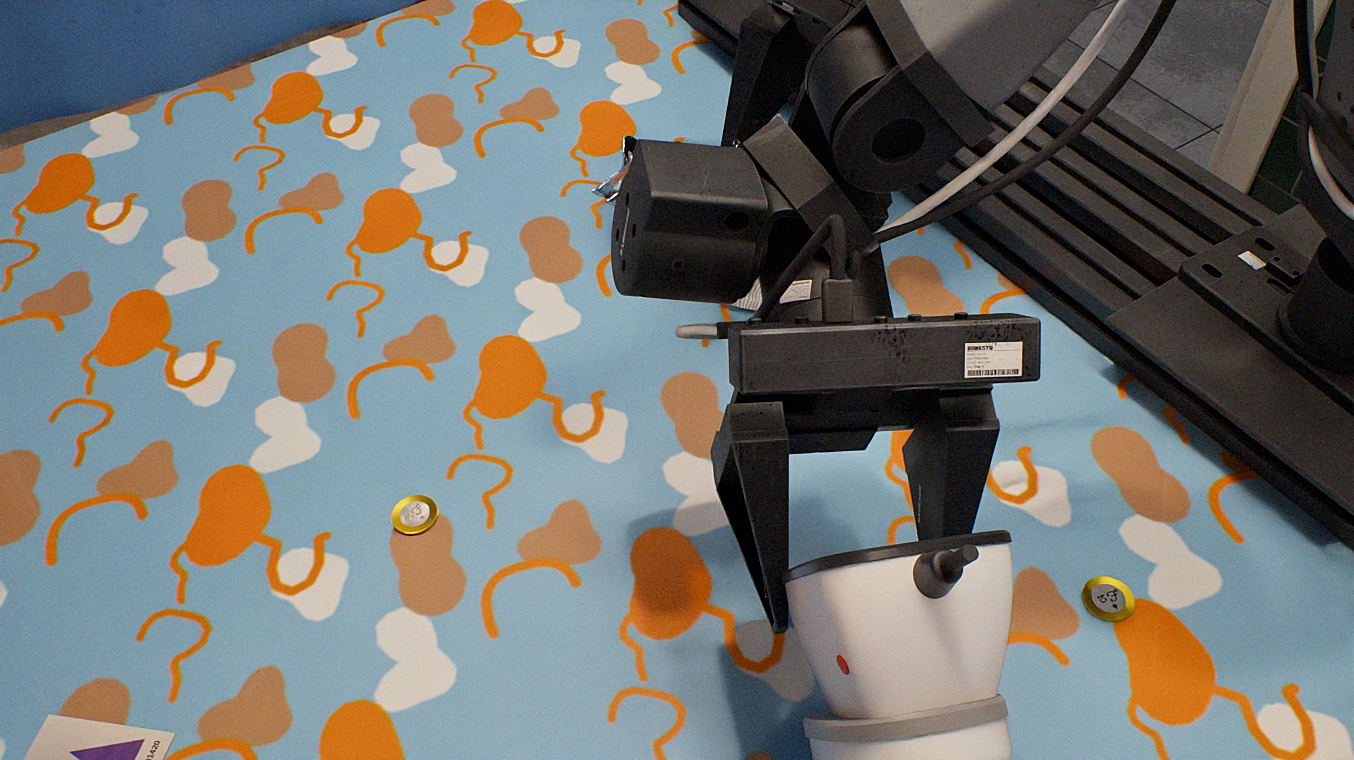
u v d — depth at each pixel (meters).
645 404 0.769
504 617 0.668
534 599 0.675
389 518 0.716
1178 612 0.657
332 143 0.963
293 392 0.785
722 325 0.576
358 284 0.852
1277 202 1.669
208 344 0.817
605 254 0.865
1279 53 1.548
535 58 1.035
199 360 0.807
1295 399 0.695
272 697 0.640
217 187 0.930
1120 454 0.730
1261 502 0.703
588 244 0.873
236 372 0.799
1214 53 2.556
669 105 0.983
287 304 0.841
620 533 0.703
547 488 0.727
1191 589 0.666
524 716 0.628
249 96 1.010
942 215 0.557
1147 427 0.743
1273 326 0.720
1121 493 0.710
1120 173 0.862
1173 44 2.583
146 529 0.716
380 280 0.854
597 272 0.853
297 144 0.964
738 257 0.545
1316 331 0.690
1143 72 2.519
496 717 0.628
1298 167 1.615
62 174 0.947
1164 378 0.748
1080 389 0.765
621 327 0.815
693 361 0.792
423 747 0.619
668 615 0.665
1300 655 0.638
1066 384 0.768
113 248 0.886
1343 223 0.624
